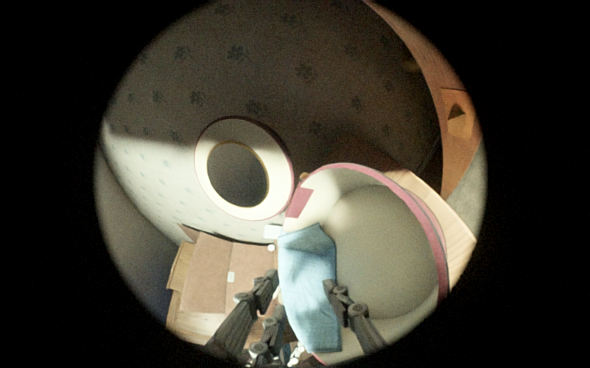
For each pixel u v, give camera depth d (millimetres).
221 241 544
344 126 284
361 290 95
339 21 86
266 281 70
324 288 80
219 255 472
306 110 251
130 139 154
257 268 523
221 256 477
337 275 152
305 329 57
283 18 88
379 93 213
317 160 352
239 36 107
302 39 130
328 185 179
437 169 355
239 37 109
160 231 704
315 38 127
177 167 292
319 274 167
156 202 393
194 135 242
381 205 127
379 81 189
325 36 122
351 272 130
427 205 62
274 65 171
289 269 172
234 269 465
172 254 875
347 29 99
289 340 315
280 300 280
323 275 163
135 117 124
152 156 234
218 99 200
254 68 170
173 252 910
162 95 136
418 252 56
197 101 187
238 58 146
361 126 285
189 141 248
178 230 636
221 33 89
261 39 123
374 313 54
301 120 267
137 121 136
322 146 322
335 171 123
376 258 104
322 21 92
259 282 68
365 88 209
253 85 196
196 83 157
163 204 409
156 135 198
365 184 159
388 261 86
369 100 231
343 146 254
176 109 179
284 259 185
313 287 141
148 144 202
